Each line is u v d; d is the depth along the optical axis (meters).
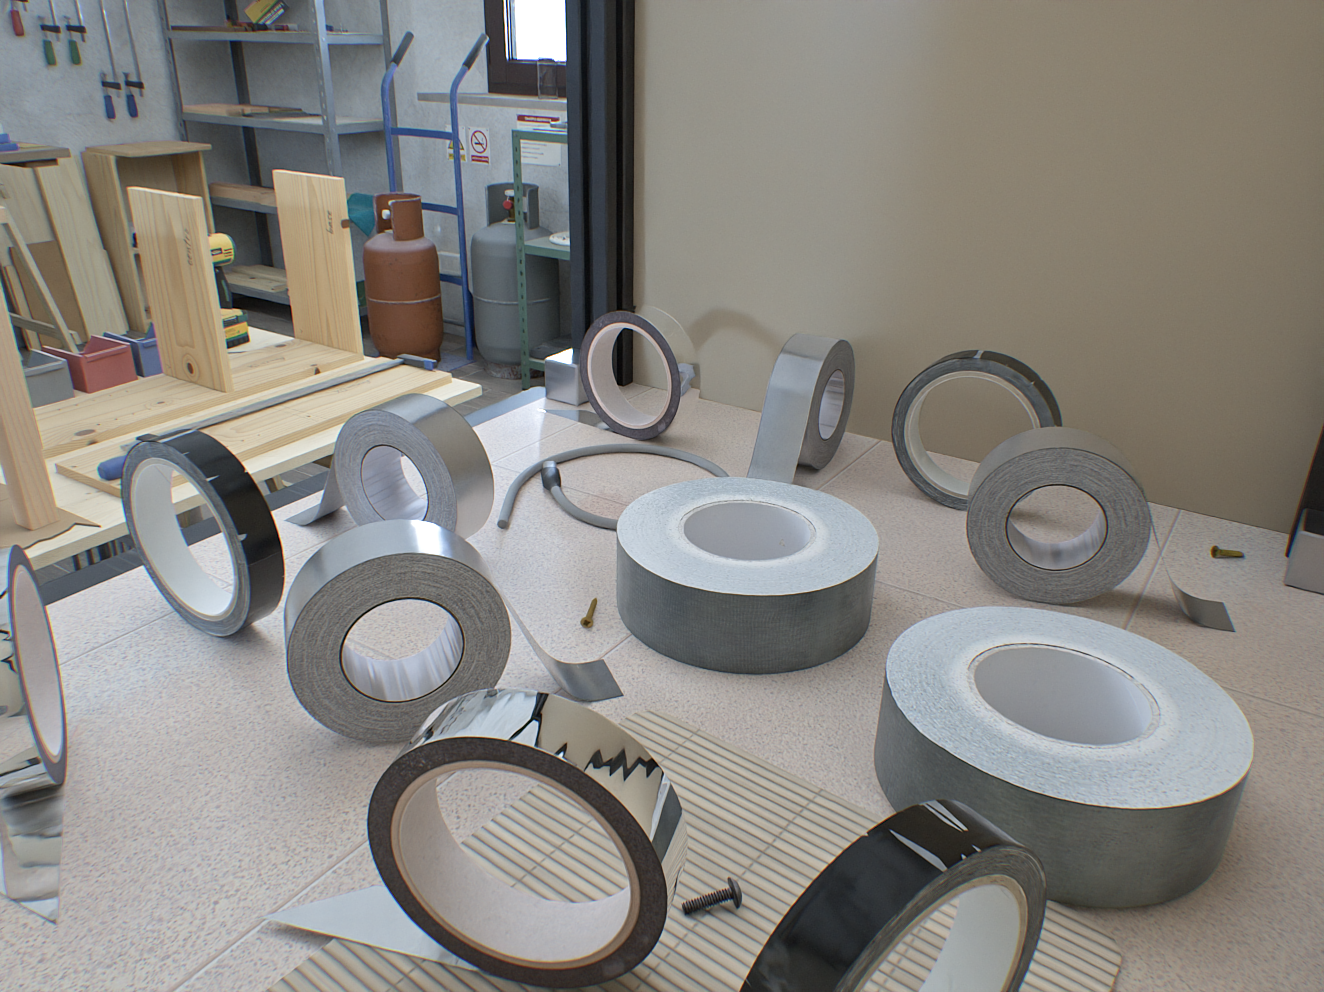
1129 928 0.367
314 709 0.432
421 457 0.569
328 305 2.174
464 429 0.582
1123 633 0.462
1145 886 0.368
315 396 1.924
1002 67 0.660
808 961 0.237
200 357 1.937
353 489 0.608
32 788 0.400
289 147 4.421
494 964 0.336
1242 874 0.391
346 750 0.449
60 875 0.380
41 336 3.920
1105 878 0.365
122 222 4.006
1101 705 0.443
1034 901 0.285
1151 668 0.435
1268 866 0.396
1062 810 0.357
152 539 0.541
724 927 0.359
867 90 0.713
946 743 0.382
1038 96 0.654
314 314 2.210
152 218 1.867
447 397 1.986
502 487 0.706
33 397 1.885
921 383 0.668
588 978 0.327
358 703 0.439
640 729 0.459
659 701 0.485
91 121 4.011
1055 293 0.690
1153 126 0.625
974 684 0.420
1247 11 0.580
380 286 3.644
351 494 0.611
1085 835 0.359
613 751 0.304
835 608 0.506
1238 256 0.623
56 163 3.279
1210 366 0.653
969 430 0.757
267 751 0.447
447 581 0.430
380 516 0.605
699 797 0.419
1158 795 0.359
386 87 3.682
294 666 0.421
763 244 0.799
